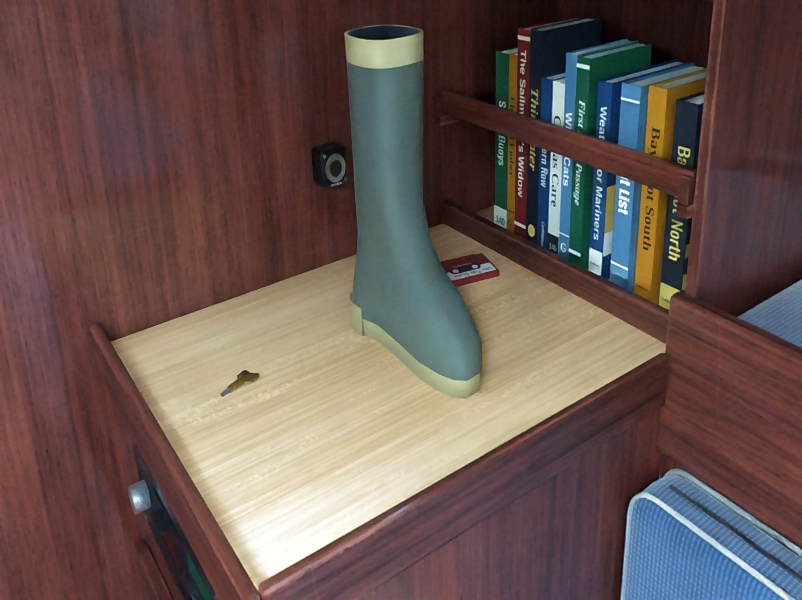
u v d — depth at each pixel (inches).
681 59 48.85
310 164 48.04
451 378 36.70
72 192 40.10
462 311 37.62
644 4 50.33
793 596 31.99
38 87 37.90
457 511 30.69
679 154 39.72
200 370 40.24
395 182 37.73
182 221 44.05
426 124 52.59
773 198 40.11
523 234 51.57
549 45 46.78
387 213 38.27
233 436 35.33
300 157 47.50
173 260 44.32
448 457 33.41
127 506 46.57
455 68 52.84
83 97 39.24
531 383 37.90
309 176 48.22
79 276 41.40
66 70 38.45
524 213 51.04
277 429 35.64
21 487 42.45
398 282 38.86
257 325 44.03
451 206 54.10
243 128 44.80
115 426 44.81
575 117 45.39
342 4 46.54
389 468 32.96
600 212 45.35
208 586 32.45
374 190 38.18
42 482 43.08
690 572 35.58
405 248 38.48
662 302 42.69
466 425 35.27
